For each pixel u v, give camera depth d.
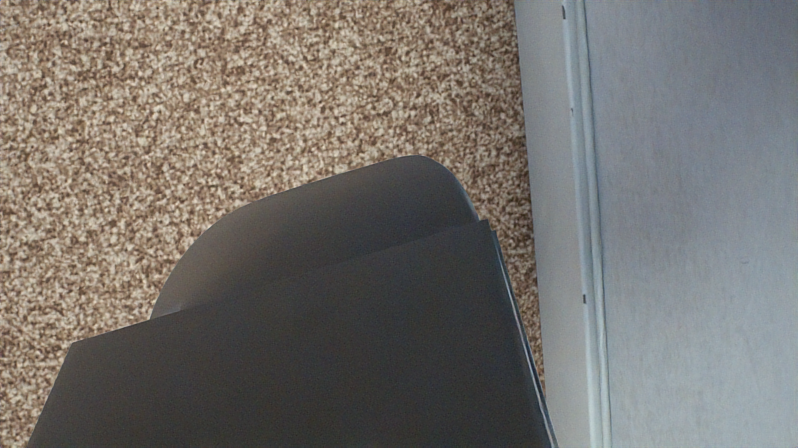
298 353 0.069
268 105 0.786
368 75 0.803
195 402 0.068
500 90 0.836
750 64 0.624
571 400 0.866
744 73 0.630
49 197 0.754
